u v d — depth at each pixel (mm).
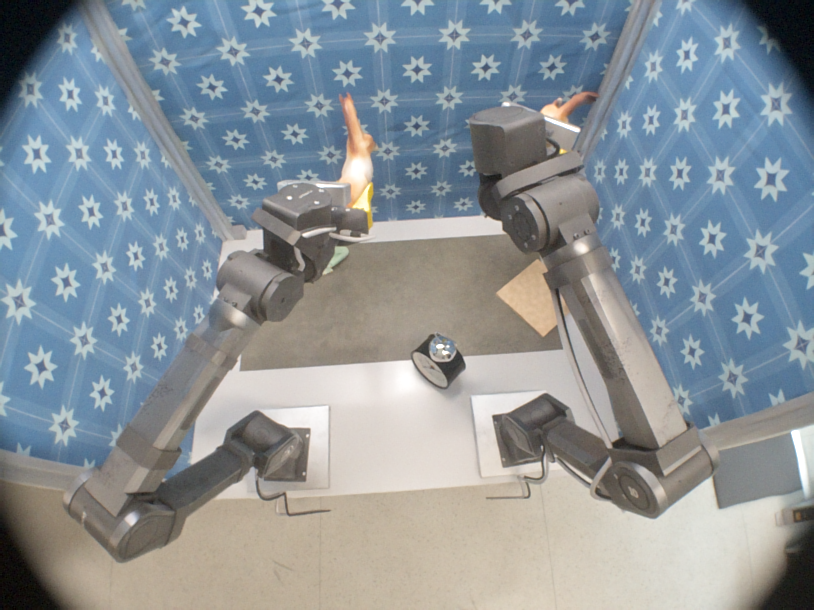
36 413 404
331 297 902
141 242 640
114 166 570
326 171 832
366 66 628
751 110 395
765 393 414
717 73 436
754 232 418
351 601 1259
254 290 397
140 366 619
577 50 616
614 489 391
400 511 1385
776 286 393
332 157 799
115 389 553
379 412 791
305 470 724
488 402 781
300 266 434
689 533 1324
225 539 1340
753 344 431
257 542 1338
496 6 549
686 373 559
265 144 755
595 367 828
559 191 350
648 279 642
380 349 847
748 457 1426
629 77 629
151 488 364
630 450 356
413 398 803
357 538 1347
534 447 583
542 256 391
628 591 1251
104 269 545
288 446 616
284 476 663
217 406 798
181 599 1247
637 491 350
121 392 566
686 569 1270
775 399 399
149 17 509
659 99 561
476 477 737
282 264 456
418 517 1376
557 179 367
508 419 629
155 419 361
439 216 993
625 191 688
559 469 726
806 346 356
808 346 354
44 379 422
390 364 834
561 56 626
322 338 859
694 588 1239
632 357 344
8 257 377
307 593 1269
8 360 371
